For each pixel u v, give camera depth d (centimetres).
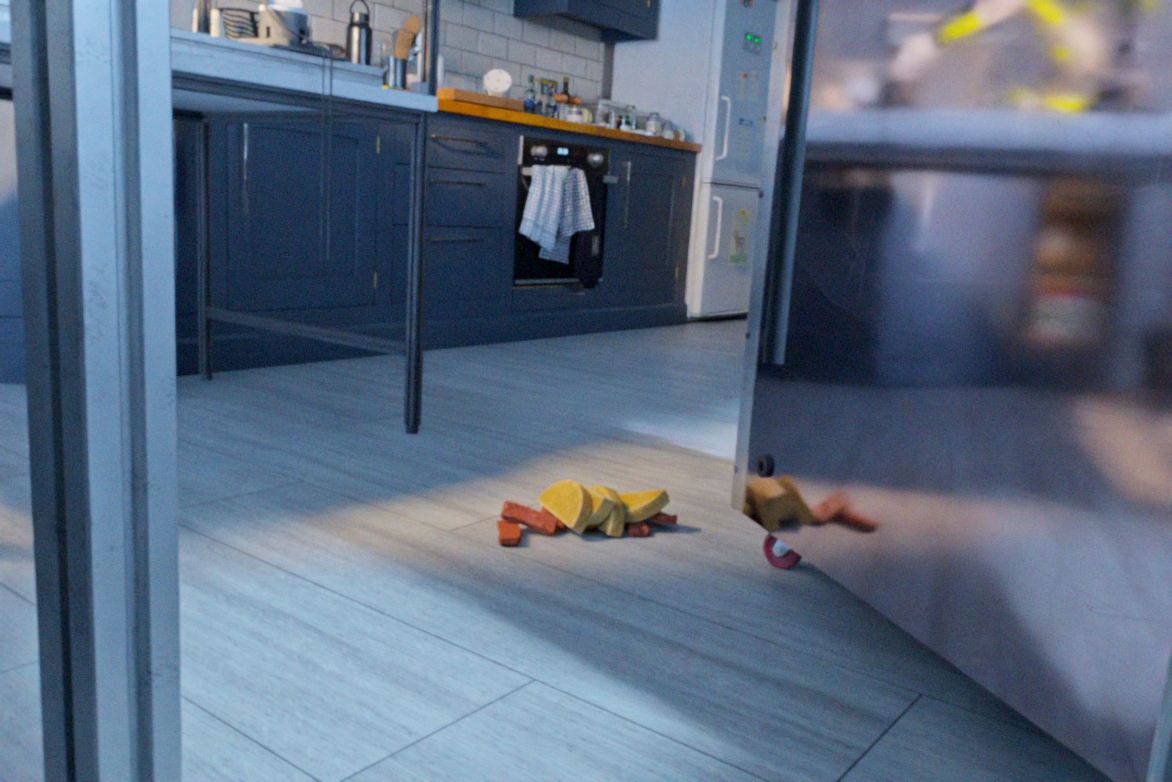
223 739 101.4
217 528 163.4
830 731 110.6
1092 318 88.5
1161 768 18.8
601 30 516.9
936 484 109.7
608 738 106.2
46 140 36.2
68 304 36.2
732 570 159.0
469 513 179.5
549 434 245.4
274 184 307.1
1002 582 99.5
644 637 132.0
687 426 264.7
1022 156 97.1
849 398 126.8
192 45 176.5
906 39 115.5
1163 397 81.3
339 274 332.6
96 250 36.0
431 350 368.6
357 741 102.6
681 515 186.3
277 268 312.9
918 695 120.4
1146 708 82.7
